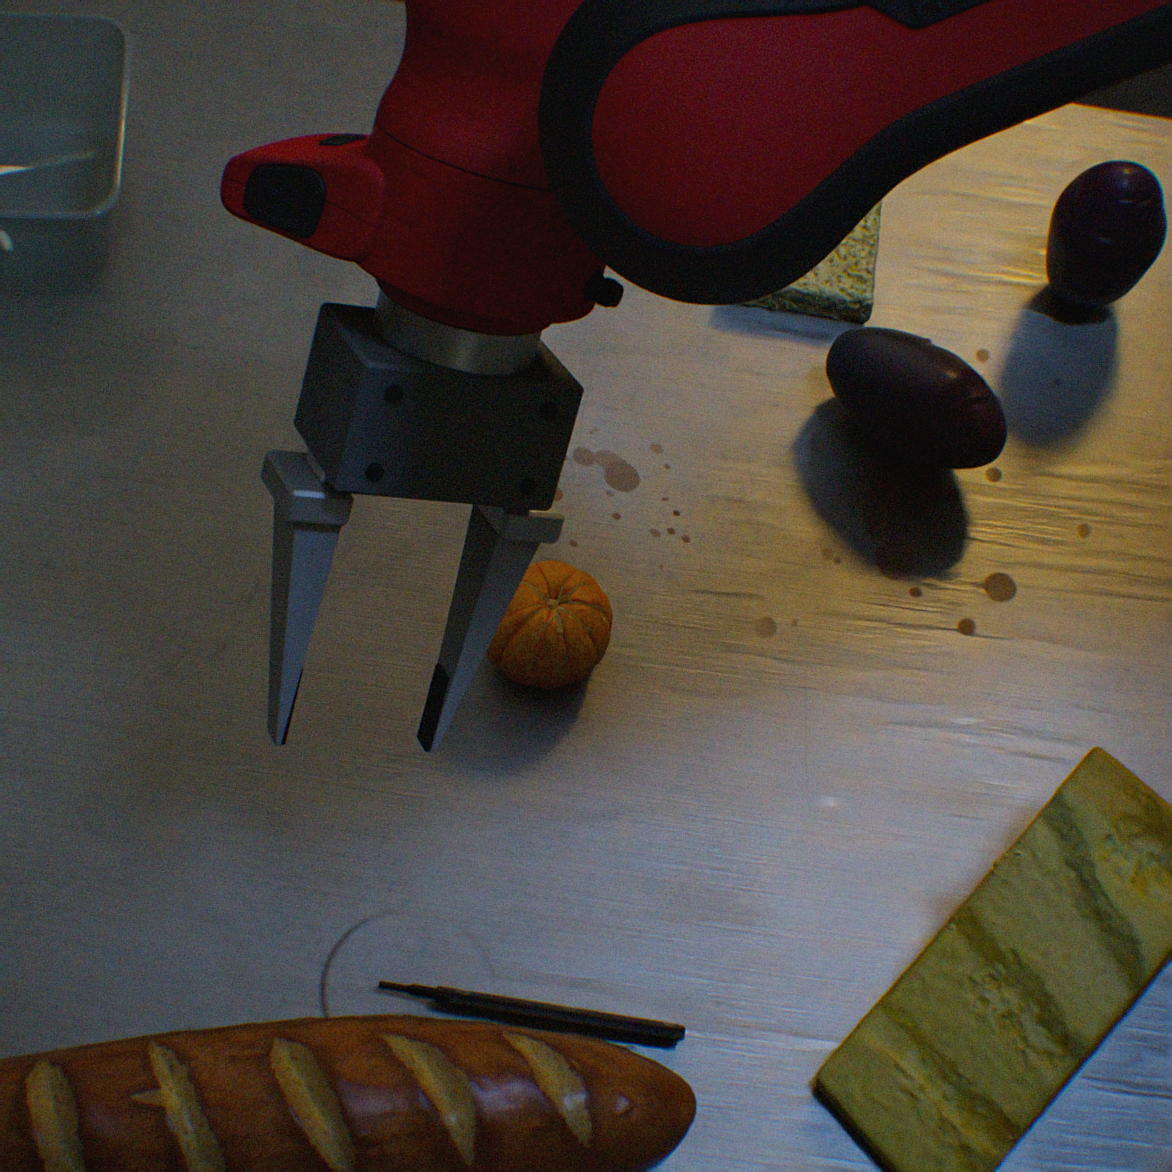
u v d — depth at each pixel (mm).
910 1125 1059
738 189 721
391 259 852
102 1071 1012
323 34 1323
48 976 1076
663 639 1175
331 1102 1009
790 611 1187
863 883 1127
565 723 1151
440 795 1130
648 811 1134
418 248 845
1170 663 1192
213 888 1100
